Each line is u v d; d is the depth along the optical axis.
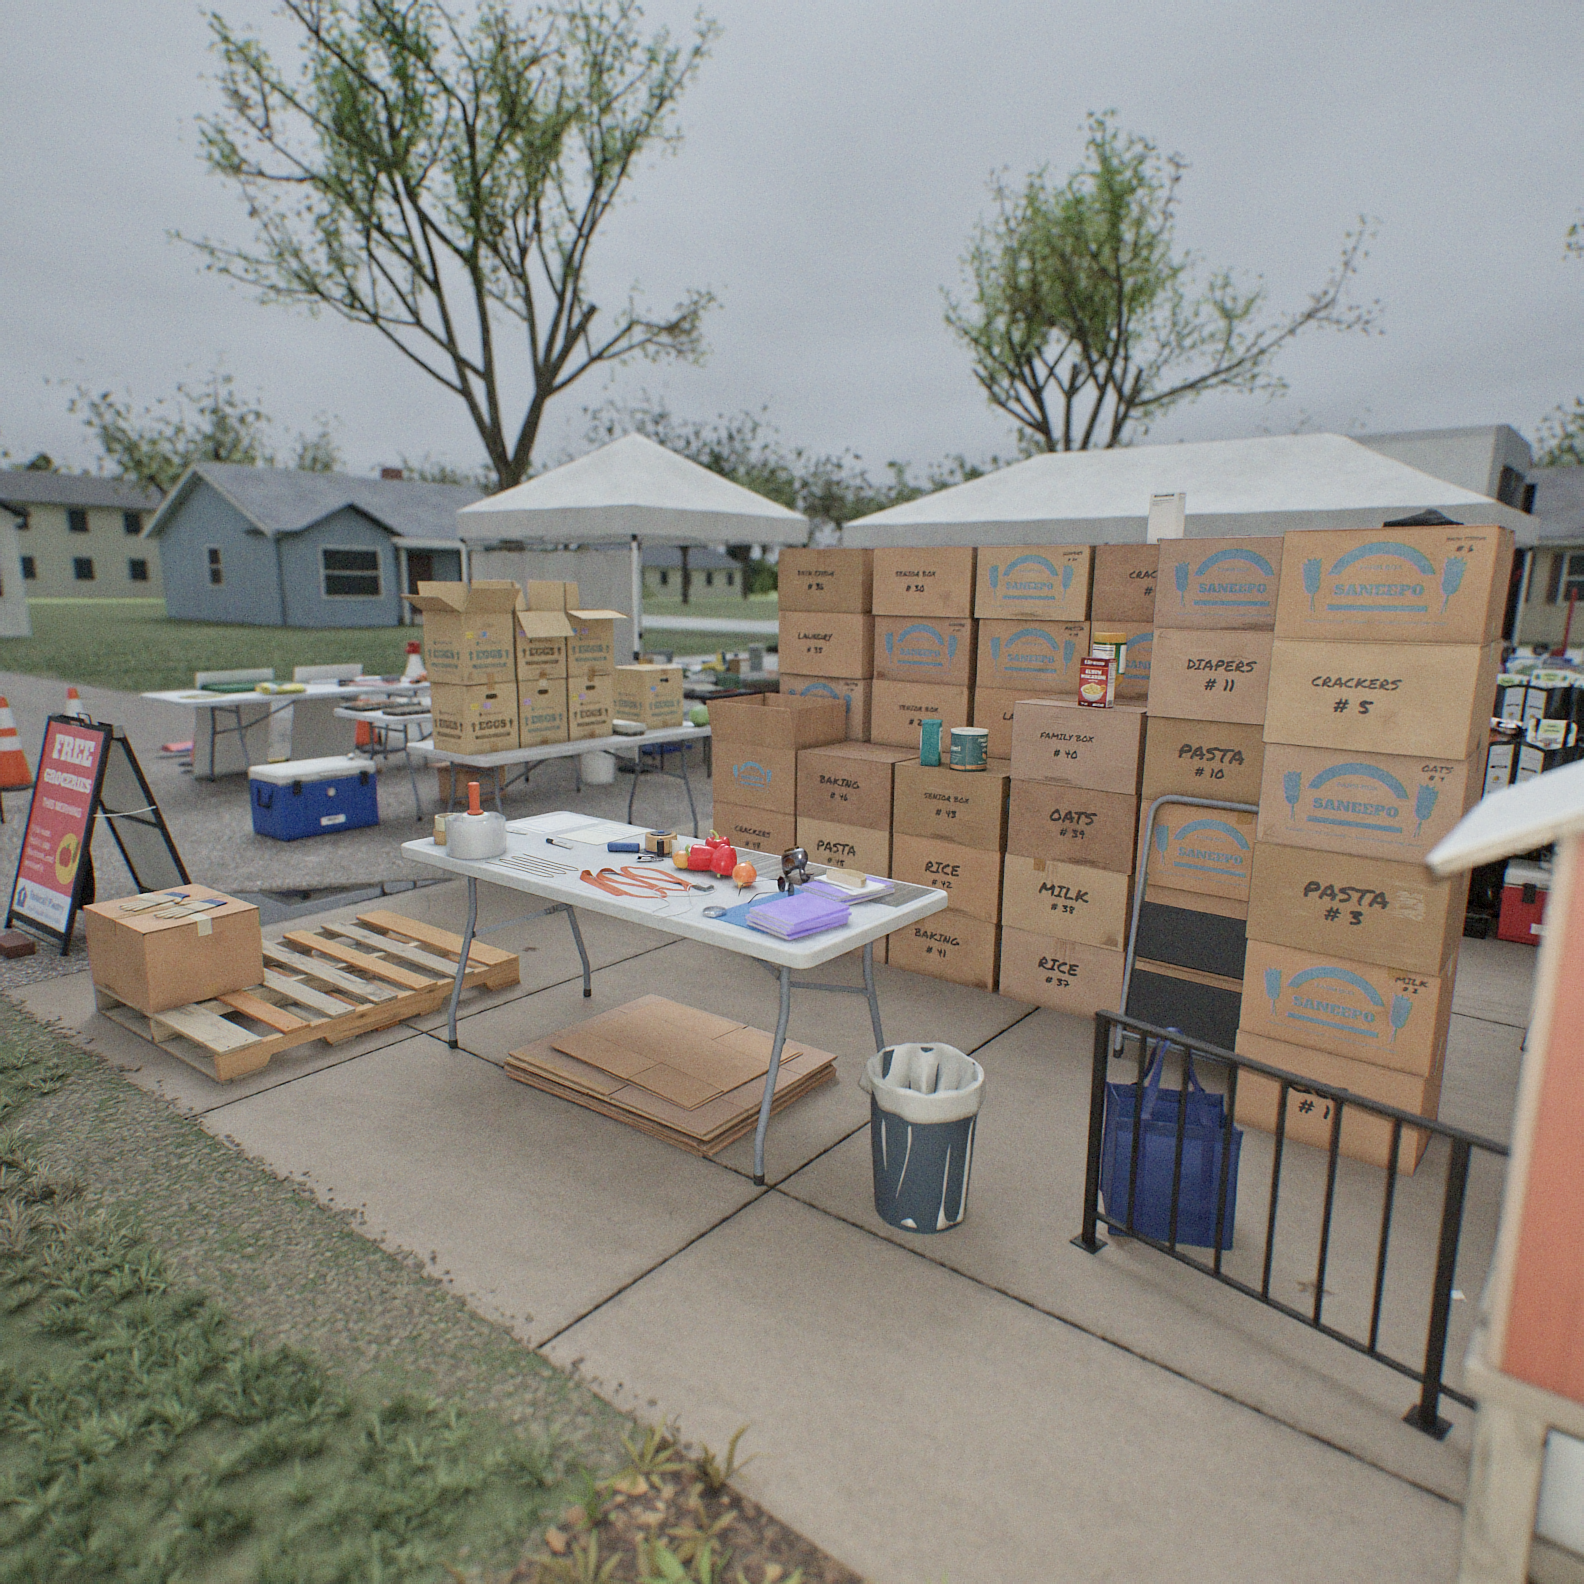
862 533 12.020
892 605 5.055
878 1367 2.394
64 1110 3.502
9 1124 3.412
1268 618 3.605
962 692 4.892
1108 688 4.073
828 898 3.226
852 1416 2.257
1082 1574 1.920
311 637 28.220
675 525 9.552
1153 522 4.579
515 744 6.047
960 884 4.554
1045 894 4.319
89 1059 3.861
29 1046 3.968
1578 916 1.346
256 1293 2.618
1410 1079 3.159
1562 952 1.361
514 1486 2.079
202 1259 2.752
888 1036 4.101
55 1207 2.978
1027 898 4.372
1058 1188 3.098
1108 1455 2.172
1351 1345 2.361
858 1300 2.610
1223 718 3.730
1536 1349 1.448
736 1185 3.090
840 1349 2.447
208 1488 2.081
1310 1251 2.836
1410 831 3.075
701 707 7.021
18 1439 2.203
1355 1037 3.244
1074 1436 2.217
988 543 11.105
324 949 4.638
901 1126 2.815
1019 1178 3.146
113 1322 2.529
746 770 5.199
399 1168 3.169
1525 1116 1.413
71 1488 2.087
